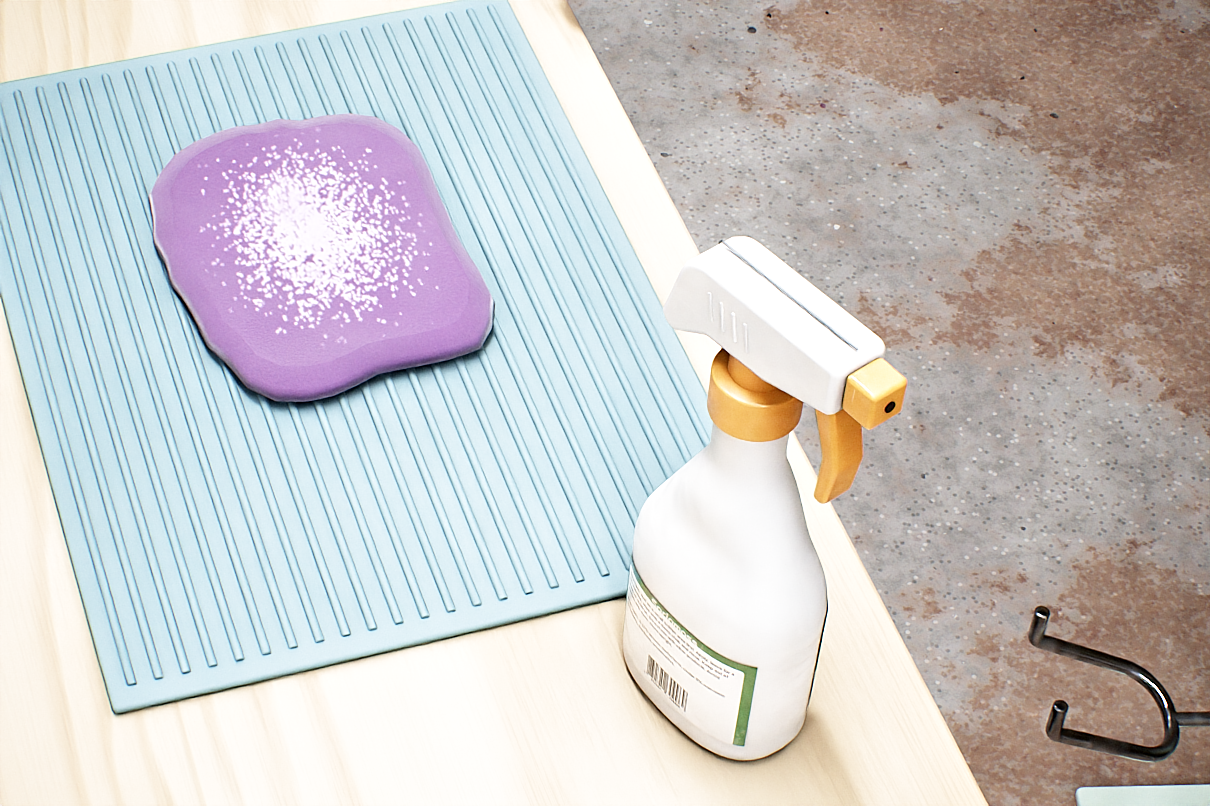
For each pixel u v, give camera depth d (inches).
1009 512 82.69
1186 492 83.71
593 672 40.69
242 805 38.61
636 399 44.36
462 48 50.38
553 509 42.63
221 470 42.81
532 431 43.81
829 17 99.02
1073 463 84.27
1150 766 76.28
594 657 40.89
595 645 41.05
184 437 43.25
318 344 44.13
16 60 49.71
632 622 39.66
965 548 81.57
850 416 34.20
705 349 45.55
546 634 41.14
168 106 48.80
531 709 40.14
